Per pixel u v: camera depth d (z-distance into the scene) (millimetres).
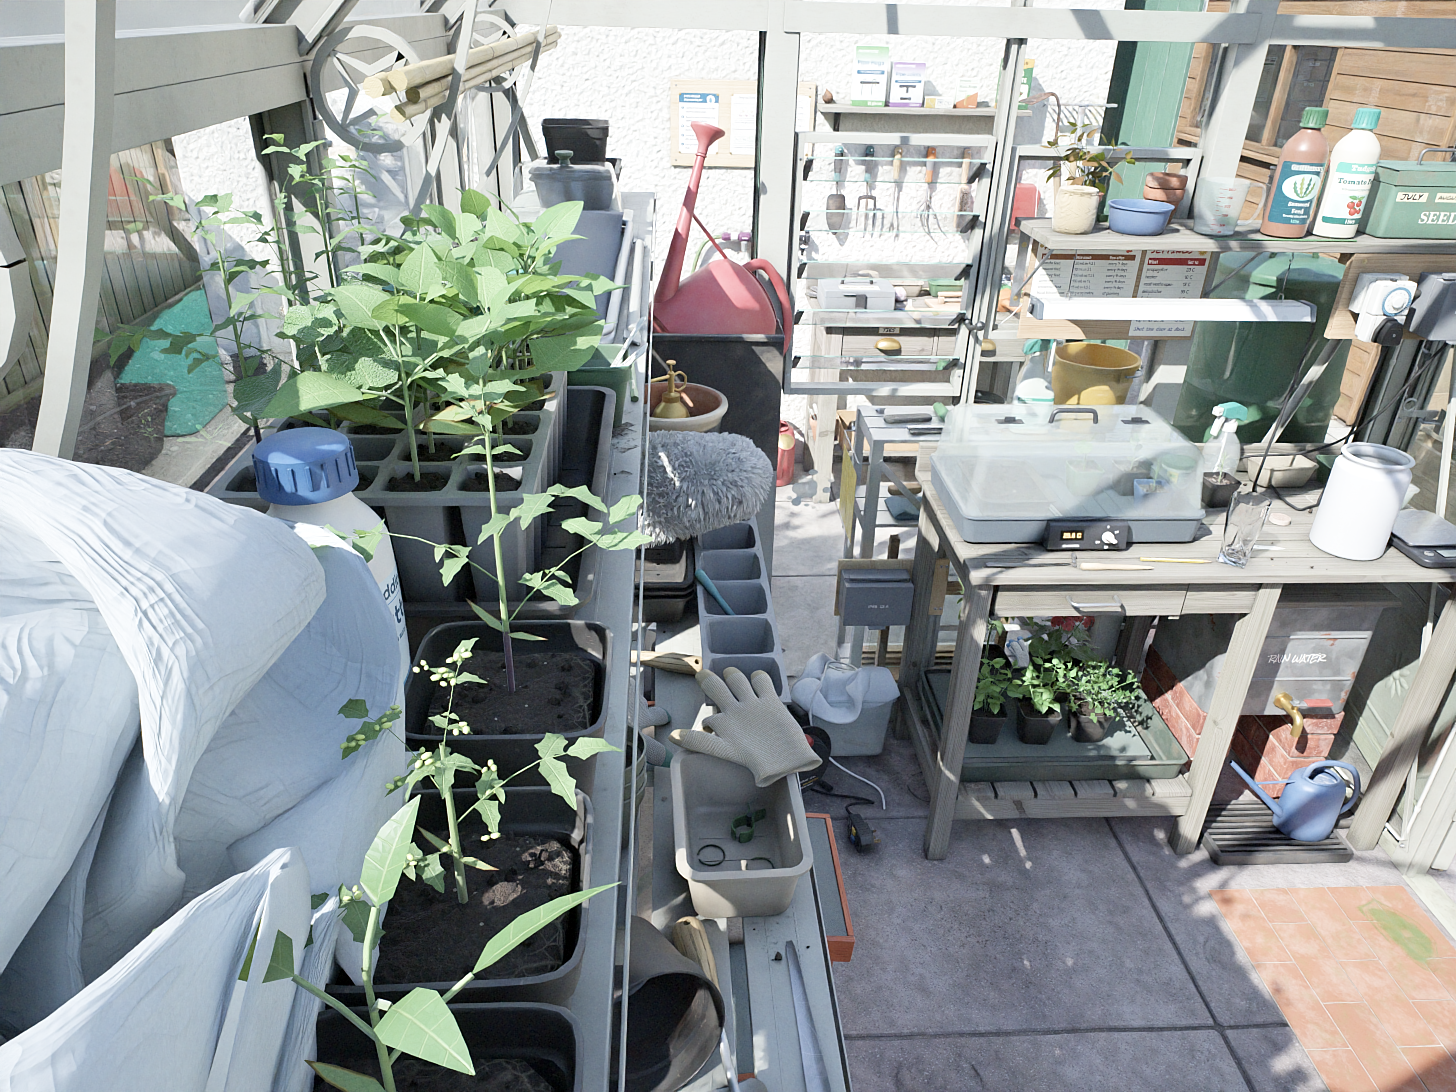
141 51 608
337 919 308
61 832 262
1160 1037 2029
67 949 285
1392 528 2112
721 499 1544
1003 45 3747
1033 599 2093
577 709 465
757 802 1197
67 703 266
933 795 2371
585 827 395
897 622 2613
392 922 352
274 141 905
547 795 400
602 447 788
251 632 292
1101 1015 2069
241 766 328
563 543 759
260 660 296
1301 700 2456
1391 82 4789
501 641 508
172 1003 204
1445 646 2208
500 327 564
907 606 2591
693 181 2055
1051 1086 1930
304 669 392
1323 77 6943
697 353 1940
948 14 2027
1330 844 2479
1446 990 2143
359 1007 311
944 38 3725
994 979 2138
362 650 395
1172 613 2129
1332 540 2135
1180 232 2118
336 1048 315
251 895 250
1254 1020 2069
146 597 268
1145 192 2172
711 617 1433
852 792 2633
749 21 2018
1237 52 2095
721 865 1118
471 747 429
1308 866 2447
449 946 348
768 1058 920
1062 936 2242
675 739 1175
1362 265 2087
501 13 1946
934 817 2366
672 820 1182
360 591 394
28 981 300
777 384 1979
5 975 308
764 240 2223
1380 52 4862
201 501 311
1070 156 2110
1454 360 2259
